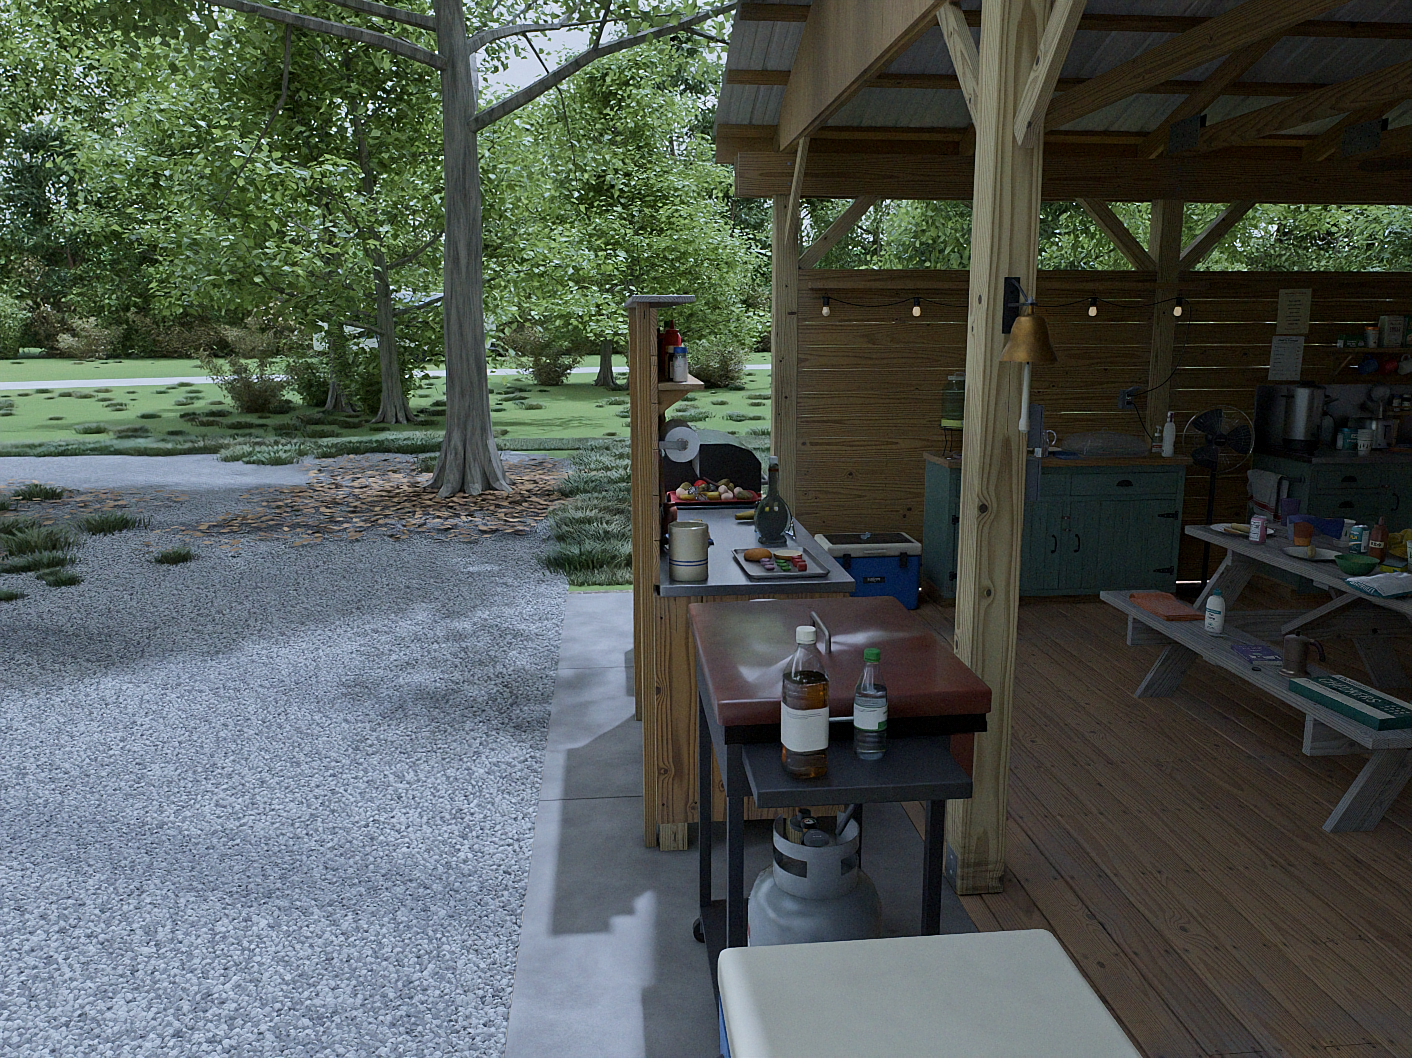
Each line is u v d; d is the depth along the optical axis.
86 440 14.470
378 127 16.970
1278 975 2.794
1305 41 5.860
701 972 2.806
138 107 15.004
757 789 1.898
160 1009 2.664
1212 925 3.026
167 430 16.324
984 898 3.169
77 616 6.214
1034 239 2.830
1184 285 6.514
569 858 3.403
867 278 6.394
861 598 2.824
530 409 20.870
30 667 5.294
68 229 48.918
